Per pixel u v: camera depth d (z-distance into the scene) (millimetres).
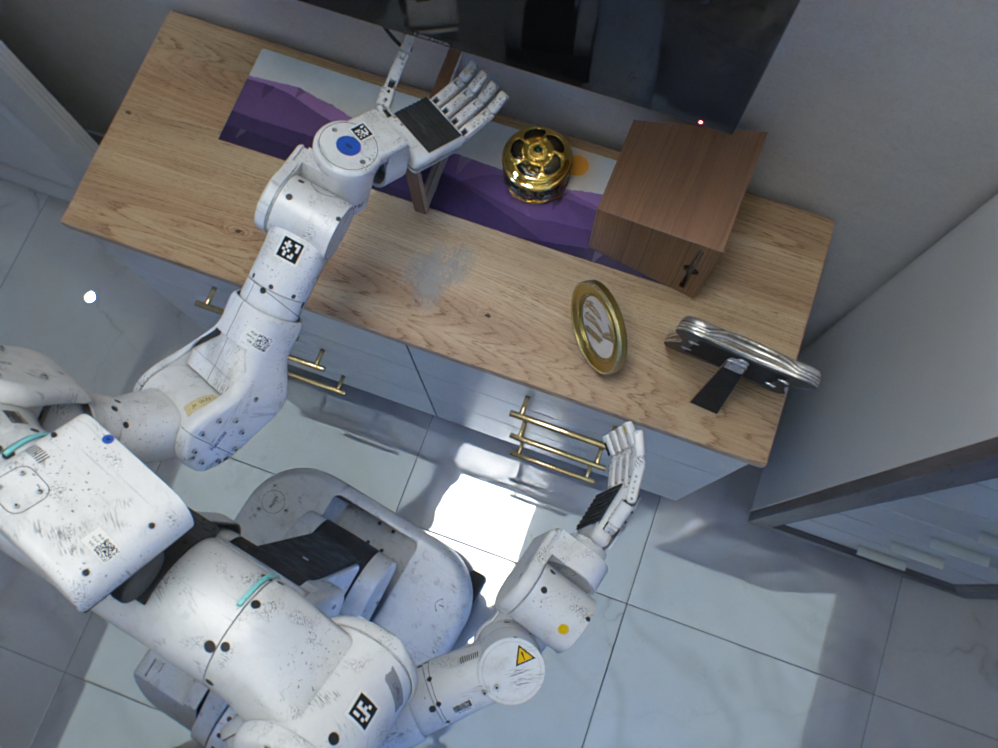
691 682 1979
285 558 1242
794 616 2012
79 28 1710
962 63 985
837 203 1350
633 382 1312
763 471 1914
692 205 1191
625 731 1955
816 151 1241
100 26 1669
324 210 974
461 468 2107
